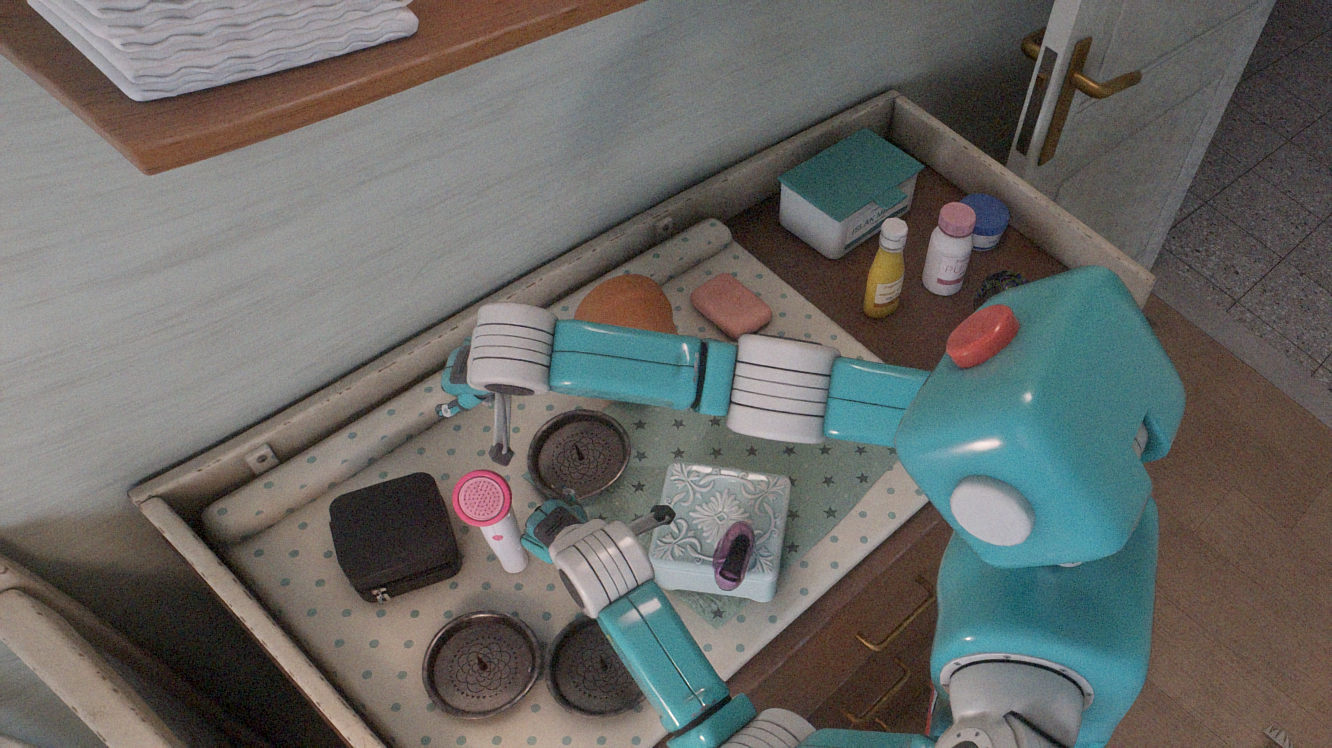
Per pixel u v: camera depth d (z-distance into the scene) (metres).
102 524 0.813
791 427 0.736
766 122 1.256
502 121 0.905
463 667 0.859
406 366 0.969
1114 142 1.800
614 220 1.139
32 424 0.720
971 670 0.654
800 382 0.734
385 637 0.854
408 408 0.958
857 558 1.058
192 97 0.552
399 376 0.969
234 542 0.849
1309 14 4.046
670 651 0.726
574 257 1.093
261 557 0.854
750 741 0.720
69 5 0.500
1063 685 0.655
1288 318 2.856
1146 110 1.809
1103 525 0.537
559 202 1.043
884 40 1.342
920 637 1.500
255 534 0.863
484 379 0.650
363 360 0.944
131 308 0.721
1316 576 2.367
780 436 0.734
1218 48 1.916
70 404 0.731
